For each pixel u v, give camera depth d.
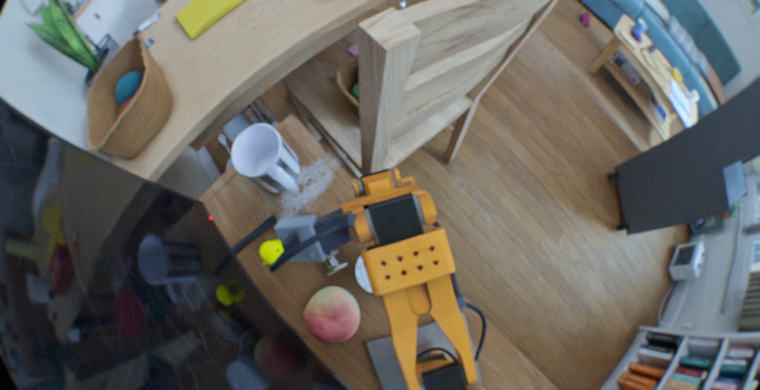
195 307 0.193
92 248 0.108
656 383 0.521
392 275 0.157
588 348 0.924
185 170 0.795
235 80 0.412
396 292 0.161
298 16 0.452
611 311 0.969
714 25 0.623
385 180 0.238
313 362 0.301
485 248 1.067
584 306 0.986
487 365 0.370
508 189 1.133
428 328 0.379
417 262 0.159
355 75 0.698
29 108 0.119
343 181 0.450
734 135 0.309
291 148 0.464
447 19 0.202
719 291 0.526
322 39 0.550
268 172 0.357
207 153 1.136
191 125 0.390
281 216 0.433
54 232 0.072
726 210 0.373
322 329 0.320
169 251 0.213
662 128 1.105
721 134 0.382
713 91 0.896
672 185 0.699
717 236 0.755
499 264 1.049
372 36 0.179
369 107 0.297
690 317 0.674
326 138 0.957
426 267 0.159
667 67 0.940
